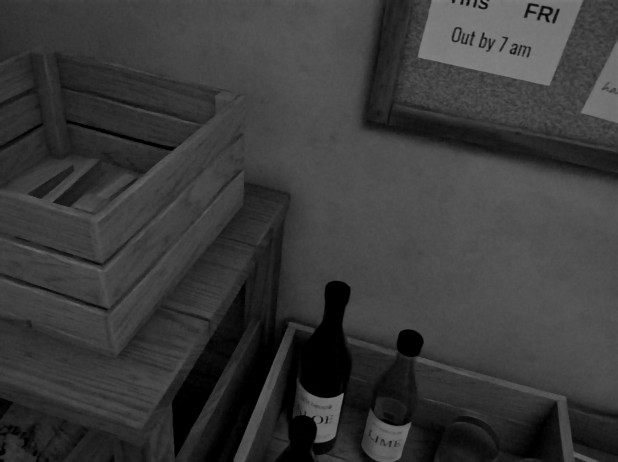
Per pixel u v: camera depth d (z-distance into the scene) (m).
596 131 0.650
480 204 0.752
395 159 0.754
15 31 0.830
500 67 0.644
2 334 0.565
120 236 0.499
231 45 0.739
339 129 0.755
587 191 0.700
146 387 0.529
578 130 0.655
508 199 0.736
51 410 0.524
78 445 1.038
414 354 0.699
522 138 0.670
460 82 0.666
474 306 0.842
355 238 0.842
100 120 0.785
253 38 0.725
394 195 0.783
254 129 0.795
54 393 0.516
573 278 0.769
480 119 0.682
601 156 0.654
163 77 0.715
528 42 0.622
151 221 0.554
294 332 0.835
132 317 0.561
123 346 0.560
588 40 0.604
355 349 0.831
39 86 0.761
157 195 0.543
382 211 0.803
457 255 0.804
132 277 0.539
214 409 0.781
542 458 0.781
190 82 0.708
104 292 0.504
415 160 0.746
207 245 0.699
